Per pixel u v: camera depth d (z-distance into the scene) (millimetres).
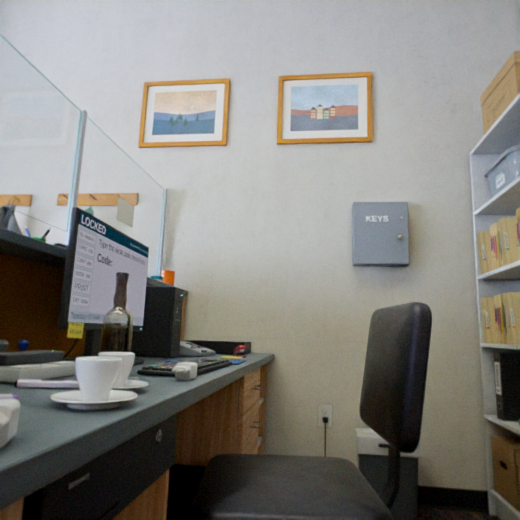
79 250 1141
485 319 2224
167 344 1712
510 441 2053
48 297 1461
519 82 1943
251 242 2553
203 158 2690
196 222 2620
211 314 2506
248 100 2722
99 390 613
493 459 2130
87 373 606
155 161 2728
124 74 2873
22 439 426
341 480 1056
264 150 2647
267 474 1078
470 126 2510
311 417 2334
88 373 606
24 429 467
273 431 2346
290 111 2663
